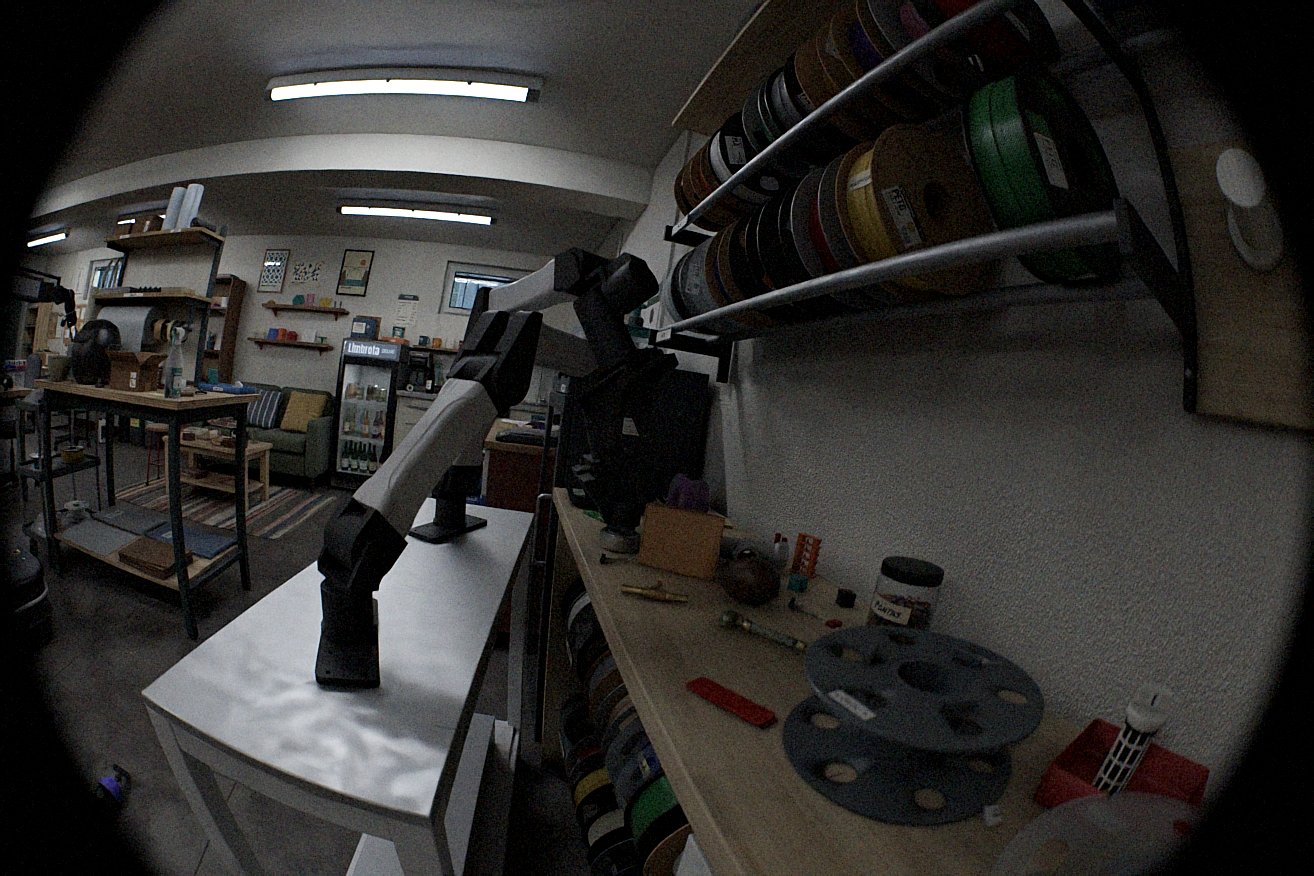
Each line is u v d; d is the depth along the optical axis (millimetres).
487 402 590
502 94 1599
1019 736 214
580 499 1026
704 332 1087
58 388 816
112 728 532
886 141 422
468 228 3809
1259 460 167
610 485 1304
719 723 348
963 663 327
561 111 1903
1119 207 179
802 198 576
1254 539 163
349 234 3940
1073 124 261
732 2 1079
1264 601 137
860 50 468
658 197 2282
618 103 1809
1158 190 253
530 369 632
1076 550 374
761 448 1083
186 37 690
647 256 2337
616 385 648
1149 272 184
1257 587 149
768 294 686
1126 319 325
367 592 452
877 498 709
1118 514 329
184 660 295
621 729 681
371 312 4180
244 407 1653
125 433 3123
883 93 499
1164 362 281
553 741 1263
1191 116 173
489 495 1847
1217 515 211
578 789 864
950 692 312
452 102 1787
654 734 348
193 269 1465
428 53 1370
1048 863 145
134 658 865
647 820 479
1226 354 196
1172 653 228
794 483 941
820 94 583
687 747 313
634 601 582
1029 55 297
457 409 560
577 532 845
